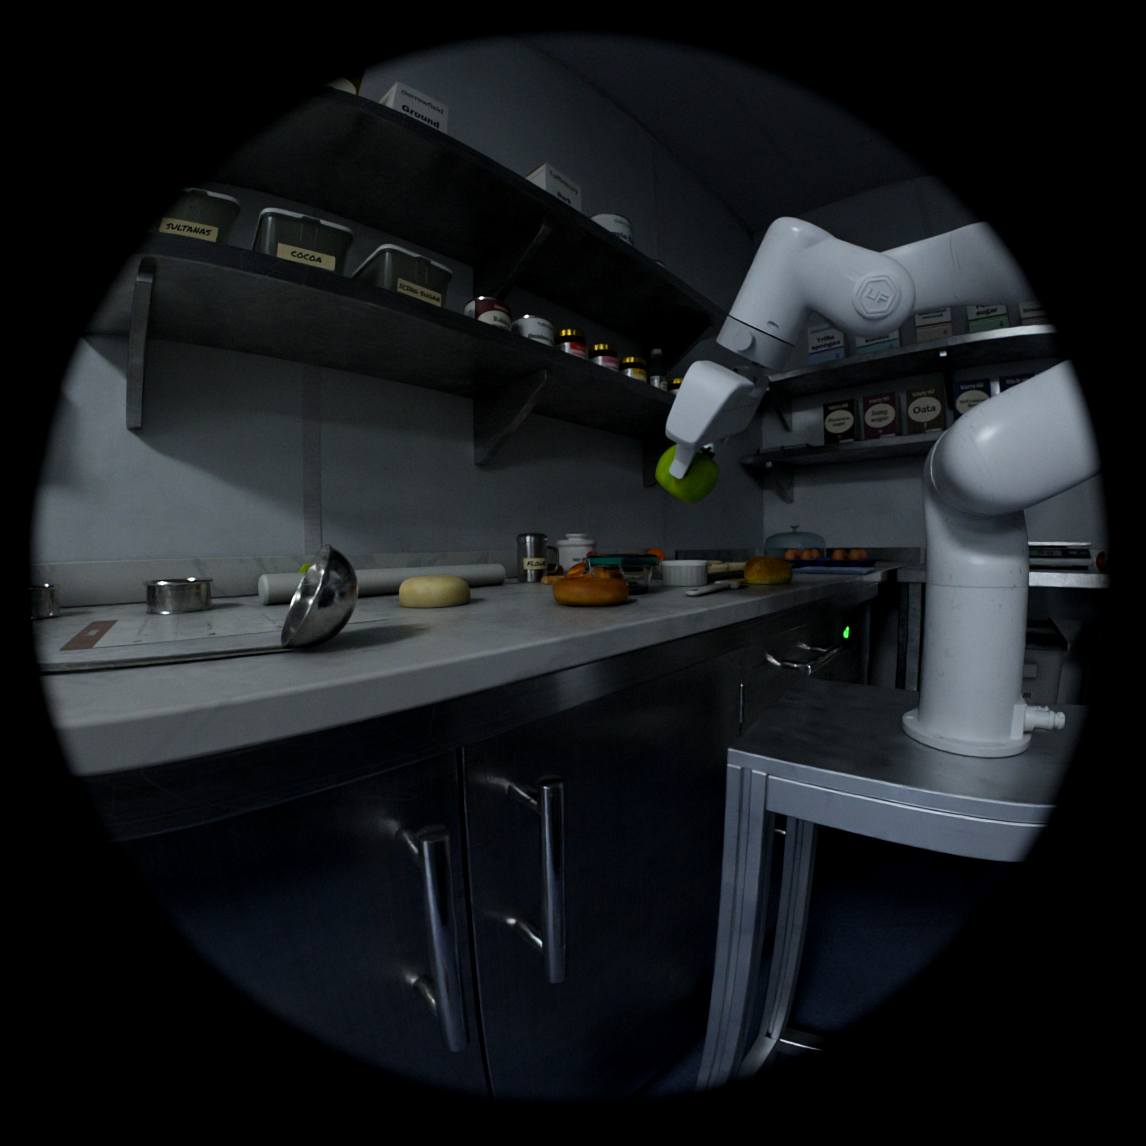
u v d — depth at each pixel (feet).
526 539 3.350
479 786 1.246
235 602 2.269
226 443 2.573
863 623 4.386
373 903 1.032
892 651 6.372
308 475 2.908
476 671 1.115
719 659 2.160
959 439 1.133
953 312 5.529
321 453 2.966
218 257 1.708
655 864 1.848
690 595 2.274
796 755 1.379
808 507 7.166
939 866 4.031
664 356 5.075
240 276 1.819
